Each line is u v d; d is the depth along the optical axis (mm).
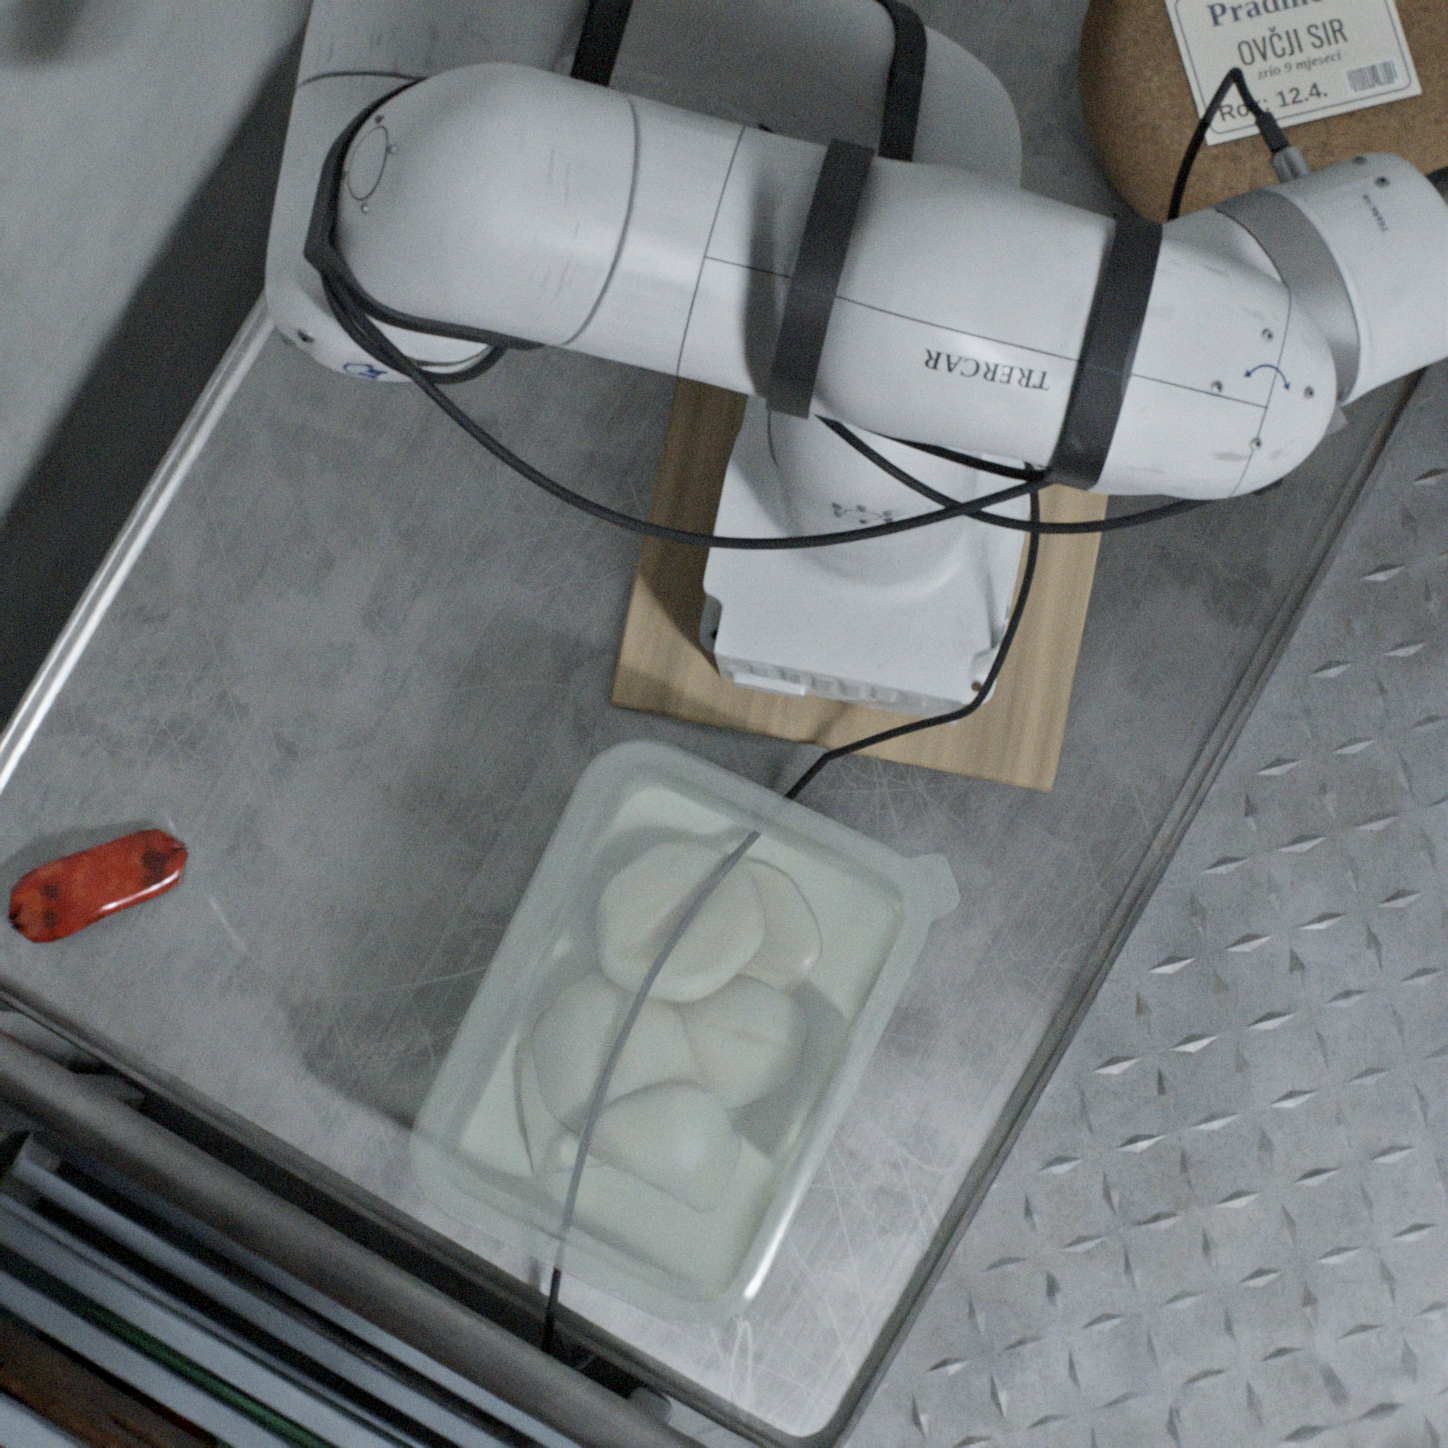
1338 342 980
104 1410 1529
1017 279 886
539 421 1366
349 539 1362
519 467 952
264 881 1344
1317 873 2161
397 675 1353
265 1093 1331
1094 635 1343
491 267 886
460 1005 1333
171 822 1349
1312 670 2181
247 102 1461
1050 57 1378
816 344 892
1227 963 2156
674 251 897
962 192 894
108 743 1355
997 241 887
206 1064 1334
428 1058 1331
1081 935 1326
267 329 1376
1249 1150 2138
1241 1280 2126
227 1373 1595
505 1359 1202
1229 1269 2128
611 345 918
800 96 1066
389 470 1366
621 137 894
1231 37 1297
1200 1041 2149
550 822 1342
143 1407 1588
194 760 1352
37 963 1343
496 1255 1318
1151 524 1348
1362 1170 2133
